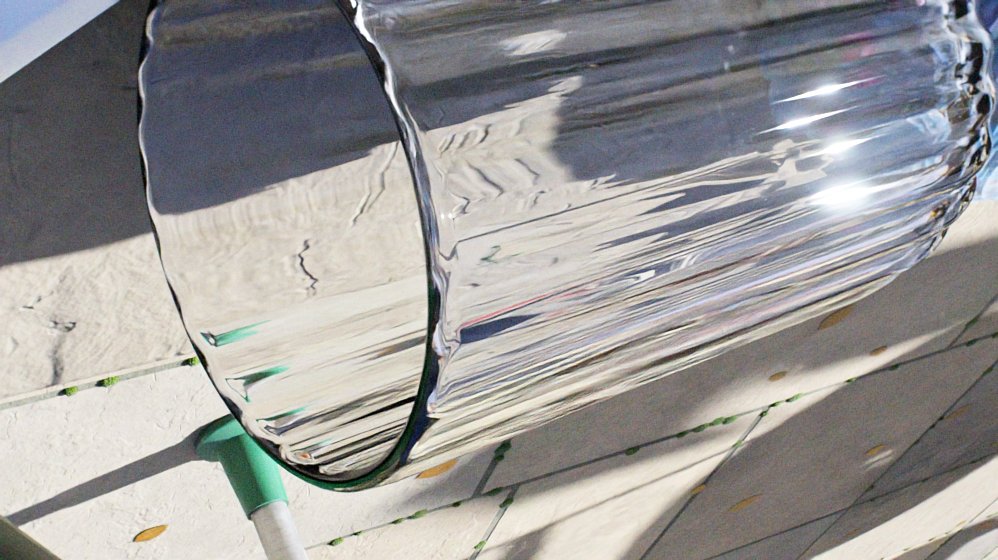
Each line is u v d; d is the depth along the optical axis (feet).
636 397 6.913
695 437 7.786
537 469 7.164
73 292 0.813
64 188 0.734
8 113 0.671
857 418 8.810
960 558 14.767
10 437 4.785
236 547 6.387
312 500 6.303
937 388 9.024
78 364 0.878
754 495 9.269
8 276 0.775
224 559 6.445
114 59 0.672
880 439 9.452
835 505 10.443
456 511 7.174
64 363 0.870
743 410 7.752
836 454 9.292
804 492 9.749
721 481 8.687
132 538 5.853
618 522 8.495
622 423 7.128
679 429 7.566
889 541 12.397
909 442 9.847
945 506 12.190
